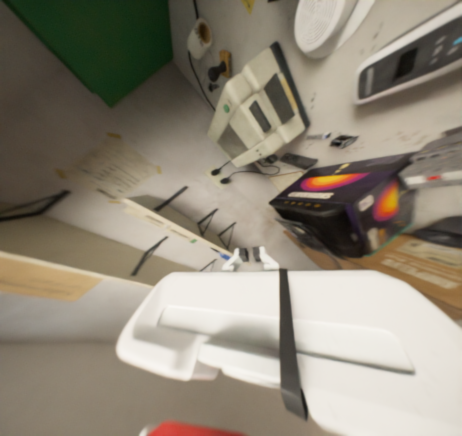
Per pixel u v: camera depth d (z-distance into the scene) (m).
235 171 0.648
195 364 0.069
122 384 0.763
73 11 0.210
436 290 0.308
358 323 0.060
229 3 0.224
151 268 0.594
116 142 0.460
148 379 0.847
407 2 0.140
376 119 0.235
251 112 0.257
